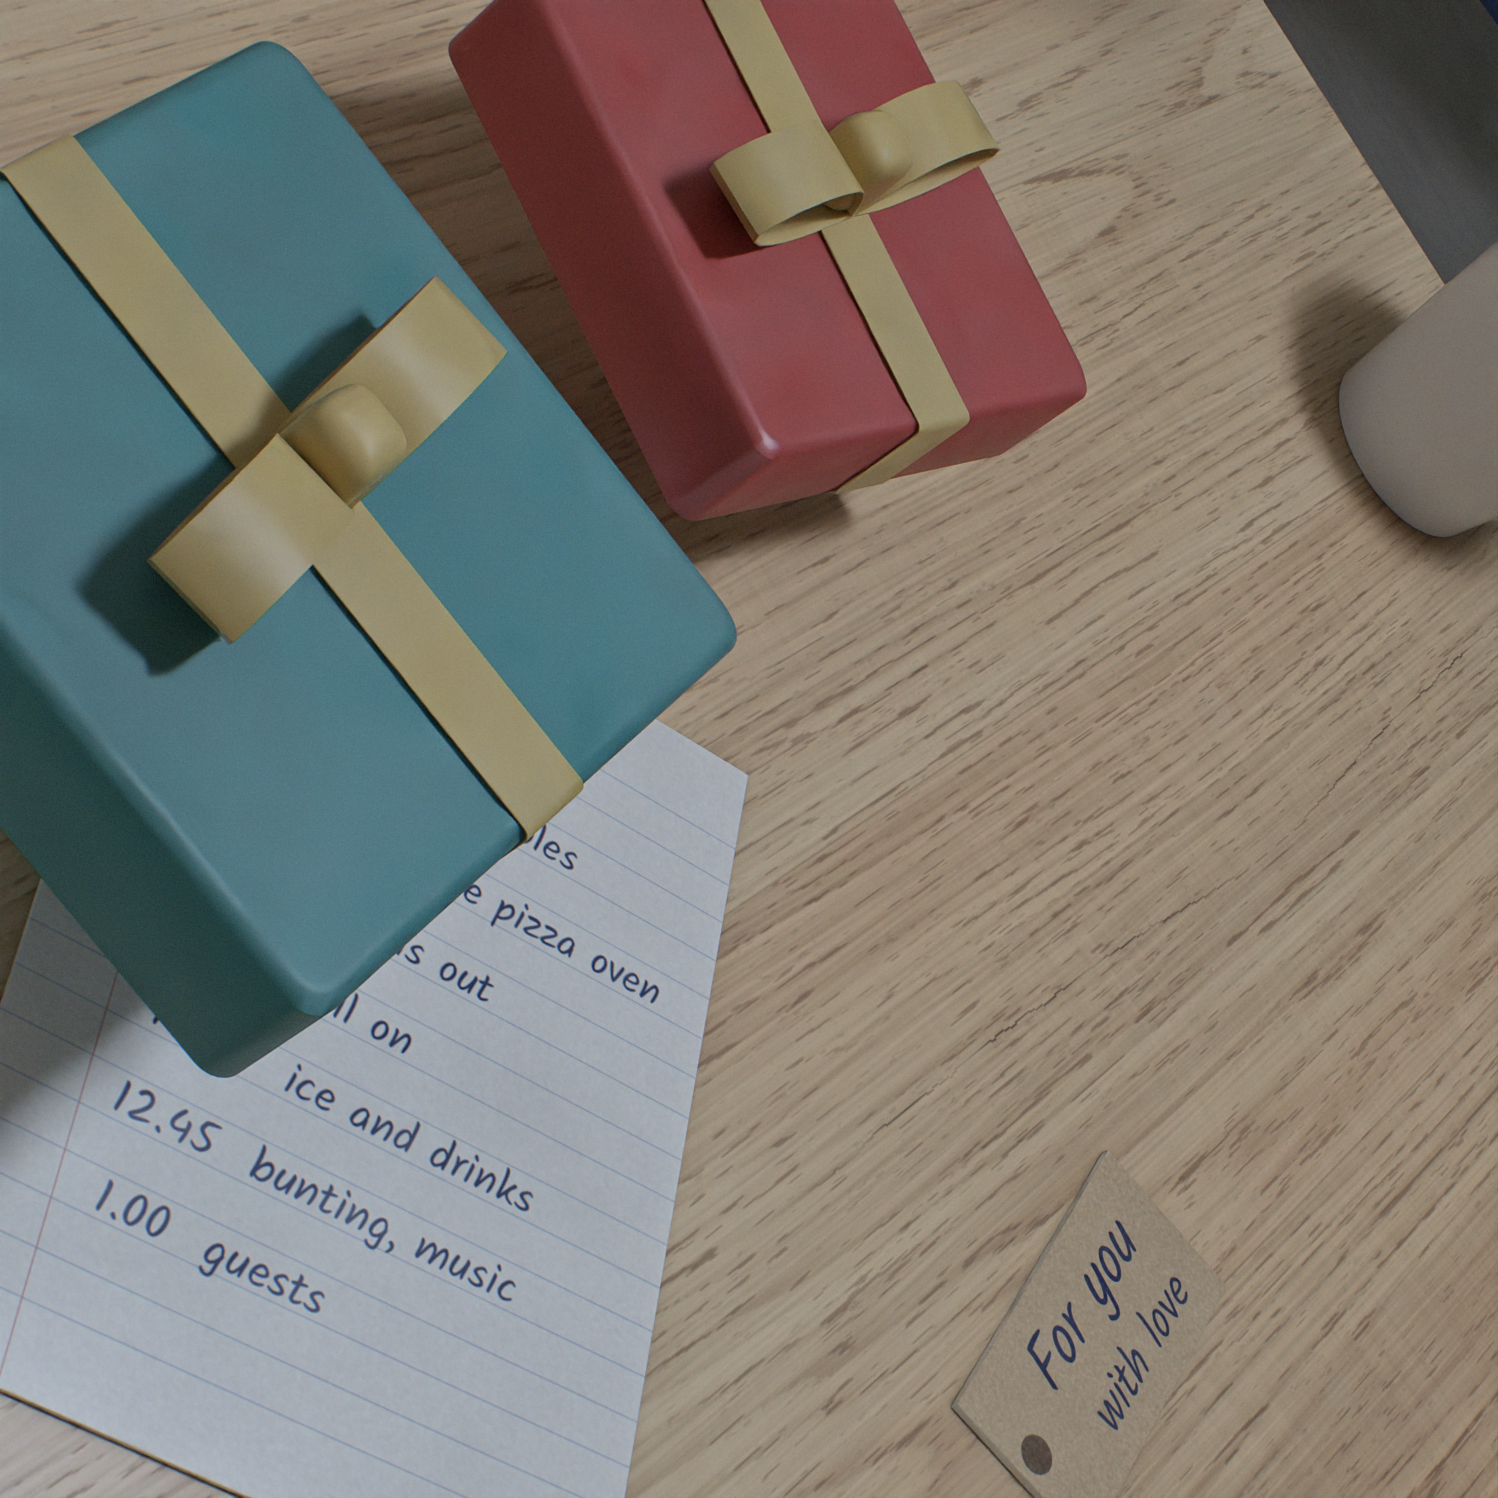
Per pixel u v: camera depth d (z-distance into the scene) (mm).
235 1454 589
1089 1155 788
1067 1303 758
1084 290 937
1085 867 831
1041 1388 741
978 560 852
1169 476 929
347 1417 609
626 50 713
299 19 756
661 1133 694
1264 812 895
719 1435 673
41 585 514
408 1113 649
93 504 528
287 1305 610
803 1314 703
